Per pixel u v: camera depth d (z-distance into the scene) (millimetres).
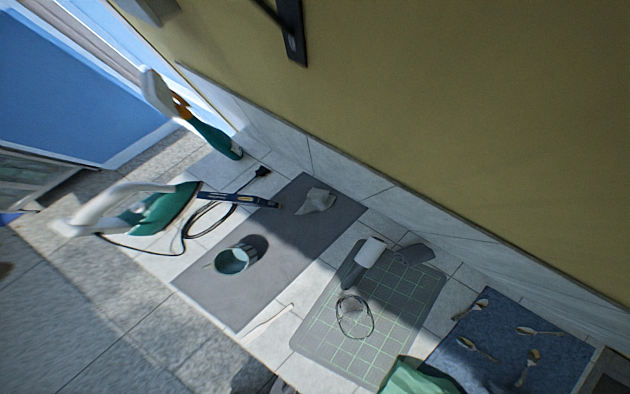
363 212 391
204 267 305
